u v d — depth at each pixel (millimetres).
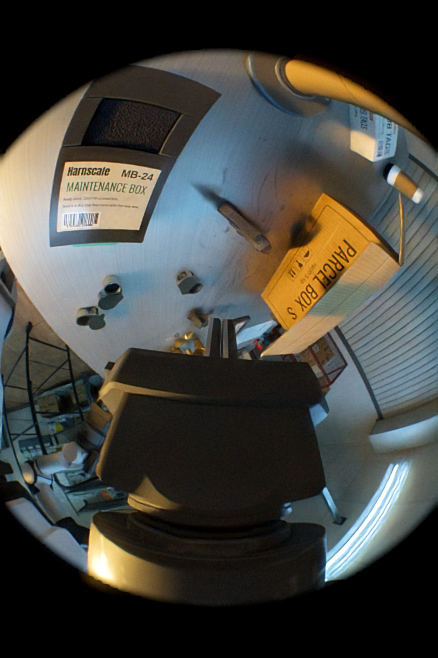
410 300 880
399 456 755
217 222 195
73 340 225
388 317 1125
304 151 122
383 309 1157
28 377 637
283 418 59
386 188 209
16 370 947
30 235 72
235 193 164
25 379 1146
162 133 54
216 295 349
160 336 378
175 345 461
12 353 795
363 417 1542
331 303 211
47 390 1639
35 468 185
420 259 669
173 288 267
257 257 300
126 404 57
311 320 249
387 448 951
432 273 596
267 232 250
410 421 788
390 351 1156
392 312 1075
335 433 1980
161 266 215
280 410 62
